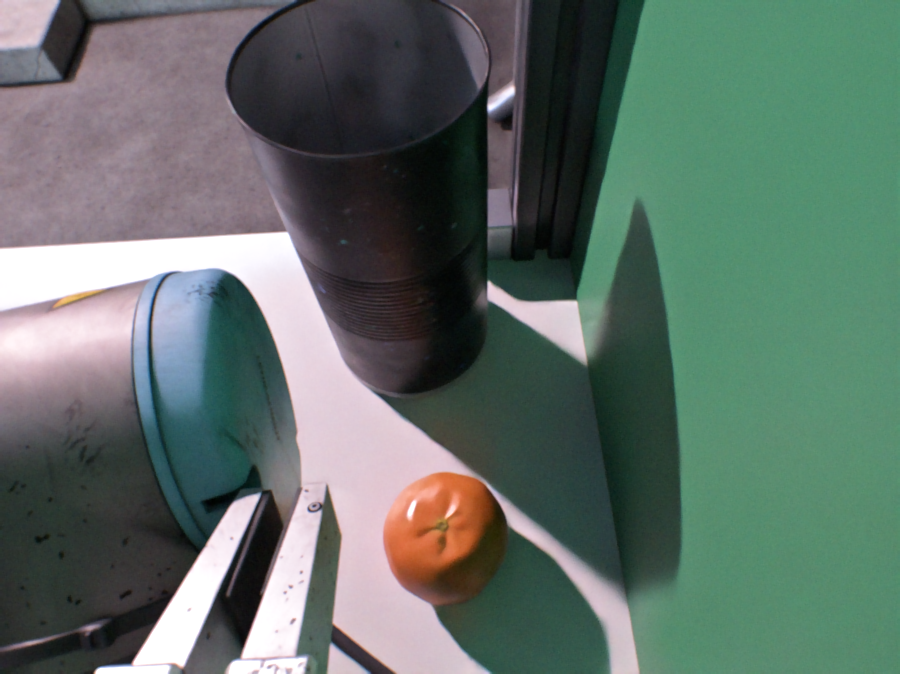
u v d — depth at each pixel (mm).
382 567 332
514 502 347
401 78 295
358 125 317
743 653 180
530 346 397
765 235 153
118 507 152
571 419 371
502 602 321
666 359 234
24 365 154
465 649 311
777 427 152
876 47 109
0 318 169
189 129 1689
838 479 128
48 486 148
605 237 321
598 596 321
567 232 404
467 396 381
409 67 288
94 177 1610
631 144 264
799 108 134
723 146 174
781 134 142
